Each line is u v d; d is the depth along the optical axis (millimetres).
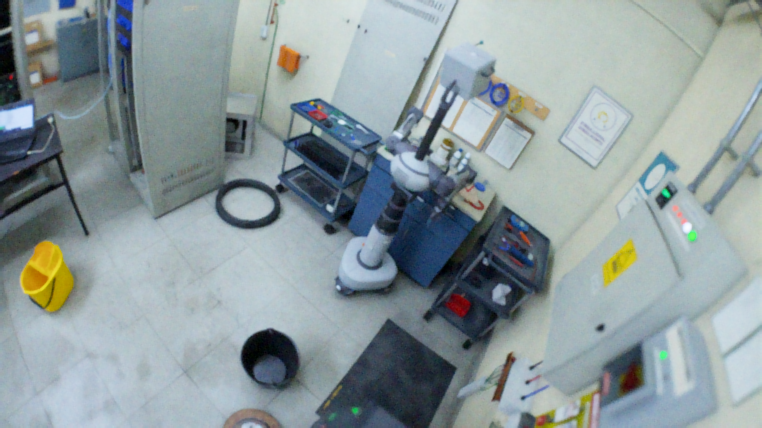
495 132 1938
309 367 1636
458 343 2105
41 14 1795
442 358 1968
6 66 1023
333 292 2075
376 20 1961
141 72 1213
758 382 221
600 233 1495
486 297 1839
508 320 2070
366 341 1890
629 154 1496
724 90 714
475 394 1645
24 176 1506
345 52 2290
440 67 1955
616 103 1418
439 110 1309
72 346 1070
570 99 1583
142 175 2008
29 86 1228
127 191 1955
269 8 2456
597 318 806
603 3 1198
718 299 464
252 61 2898
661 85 1205
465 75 1156
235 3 1422
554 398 943
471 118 1995
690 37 958
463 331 1999
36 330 976
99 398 985
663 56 1123
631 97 1352
